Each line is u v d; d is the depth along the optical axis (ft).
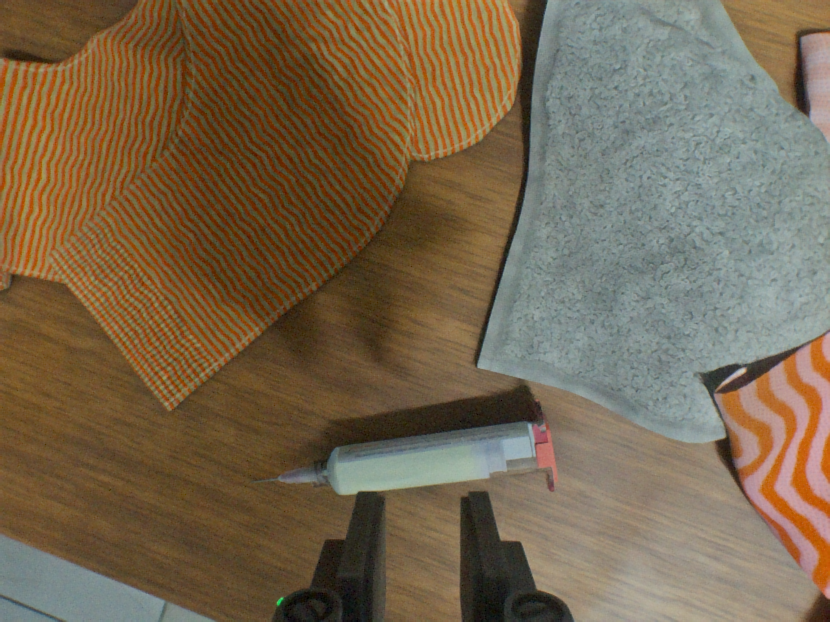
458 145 0.736
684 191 0.587
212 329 0.765
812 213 0.538
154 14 0.765
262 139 0.751
